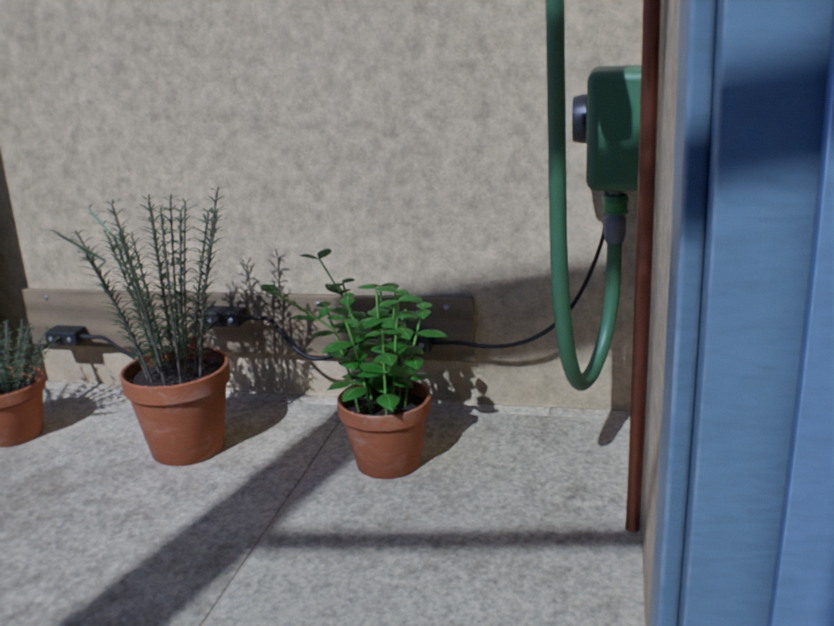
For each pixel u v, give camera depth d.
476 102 1.131
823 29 0.332
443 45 1.115
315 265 1.267
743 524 0.413
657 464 0.707
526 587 0.857
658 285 0.766
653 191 0.782
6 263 1.398
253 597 0.865
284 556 0.932
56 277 1.384
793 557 0.400
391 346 1.055
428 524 0.978
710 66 0.368
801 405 0.374
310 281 1.278
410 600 0.848
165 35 1.199
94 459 1.173
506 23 1.087
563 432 1.177
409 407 1.089
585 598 0.835
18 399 1.191
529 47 1.091
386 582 0.878
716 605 0.432
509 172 1.152
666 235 0.671
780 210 0.360
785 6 0.333
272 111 1.201
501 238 1.187
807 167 0.351
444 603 0.841
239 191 1.255
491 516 0.986
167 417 1.100
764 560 0.417
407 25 1.117
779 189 0.357
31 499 1.075
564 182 0.855
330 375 1.325
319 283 1.275
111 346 1.387
